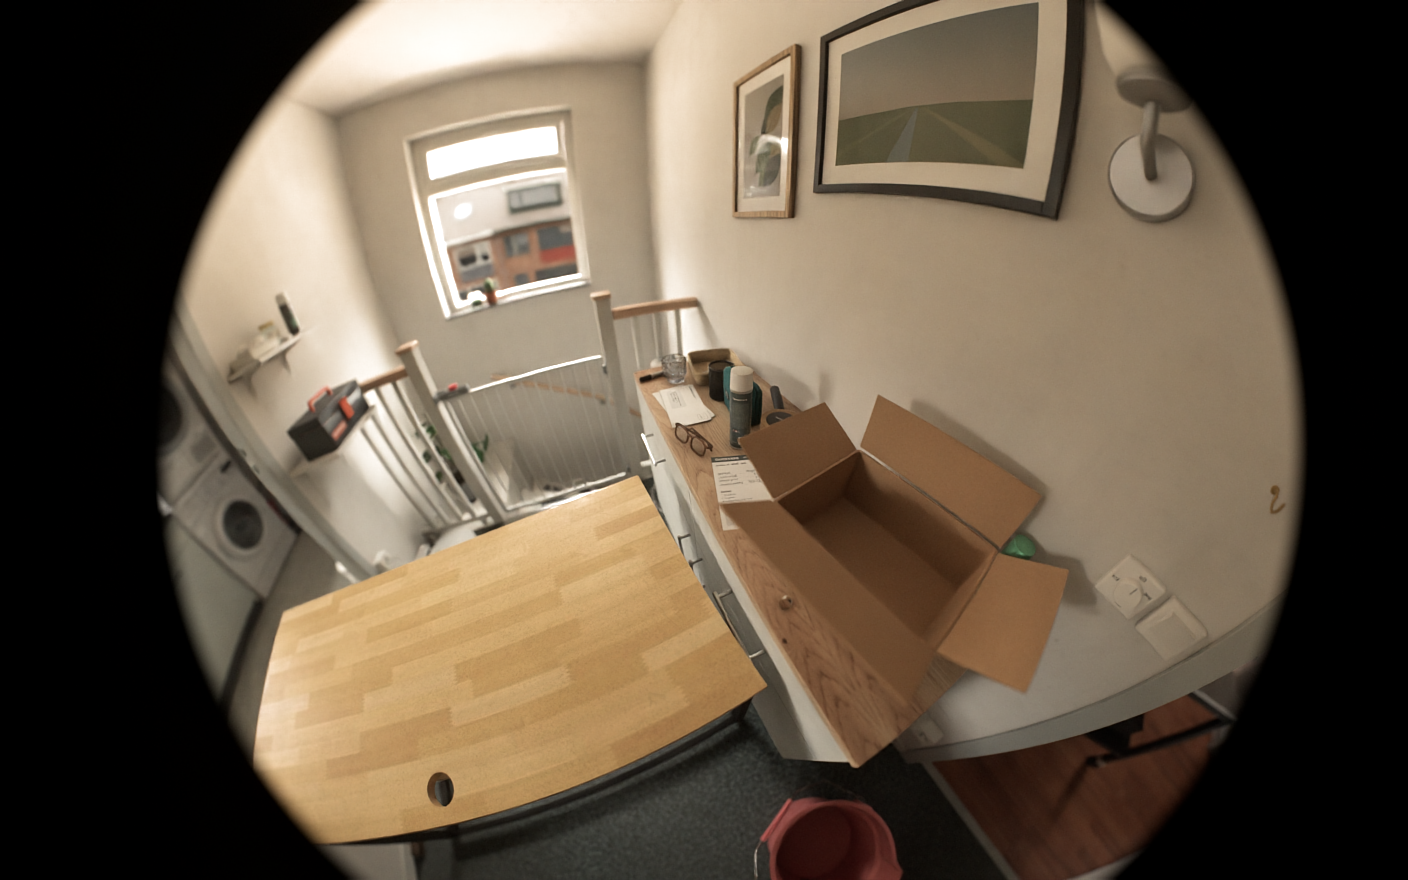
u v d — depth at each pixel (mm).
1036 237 271
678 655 490
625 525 713
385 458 1084
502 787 276
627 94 1253
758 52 520
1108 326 227
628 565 631
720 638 517
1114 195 158
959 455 412
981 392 425
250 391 404
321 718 230
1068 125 159
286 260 502
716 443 795
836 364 733
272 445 493
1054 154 192
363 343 1076
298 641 316
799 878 474
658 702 424
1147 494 214
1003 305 350
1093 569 287
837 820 623
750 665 478
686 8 646
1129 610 223
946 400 491
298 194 470
